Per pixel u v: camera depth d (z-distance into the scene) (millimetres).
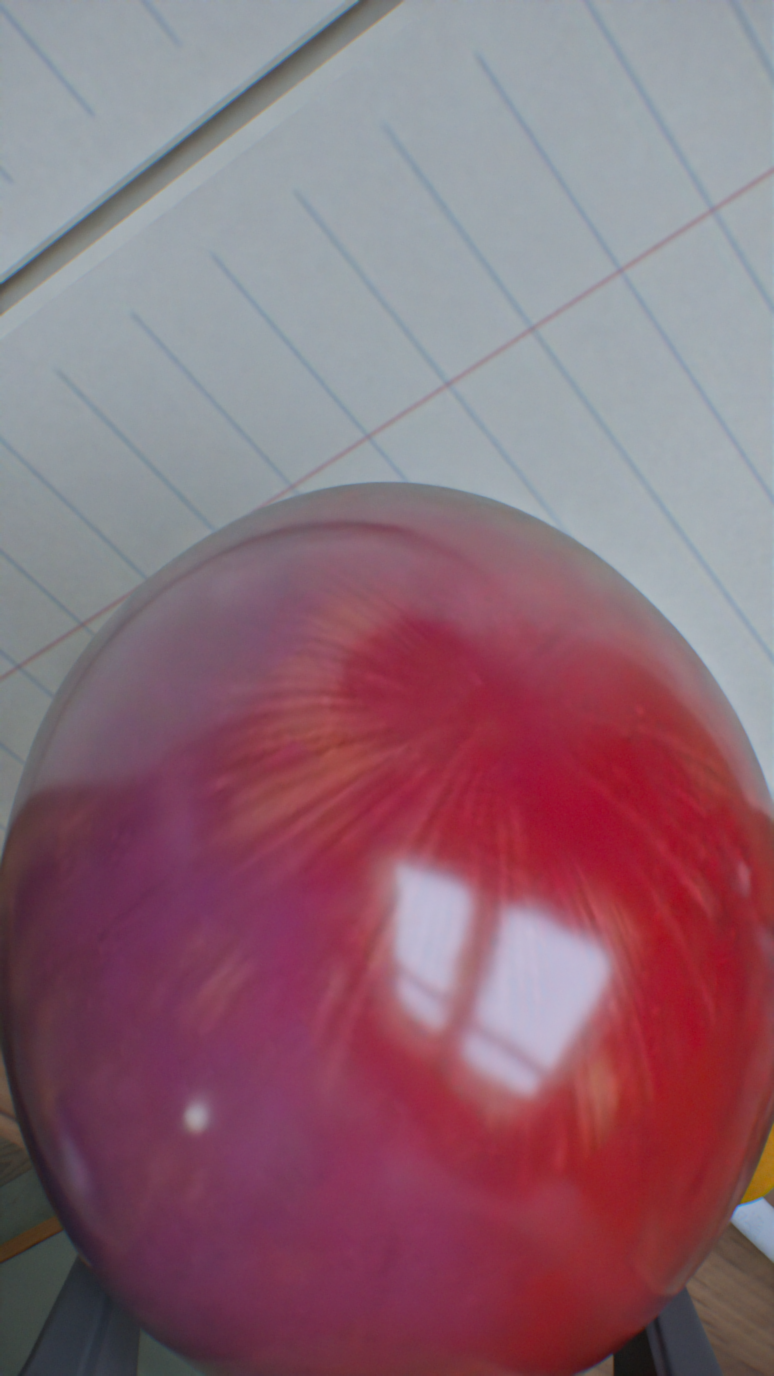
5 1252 1830
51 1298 1741
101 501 235
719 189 206
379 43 192
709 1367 168
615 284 215
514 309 217
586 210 207
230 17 189
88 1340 167
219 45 191
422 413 227
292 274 212
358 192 205
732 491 238
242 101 203
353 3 190
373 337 219
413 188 204
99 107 196
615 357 222
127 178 203
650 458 234
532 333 219
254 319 216
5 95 194
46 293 213
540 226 209
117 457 230
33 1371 163
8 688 259
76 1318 169
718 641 258
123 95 195
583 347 221
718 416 229
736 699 267
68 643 253
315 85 196
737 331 220
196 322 216
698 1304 442
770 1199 405
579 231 209
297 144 200
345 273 212
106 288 212
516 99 197
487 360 222
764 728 272
